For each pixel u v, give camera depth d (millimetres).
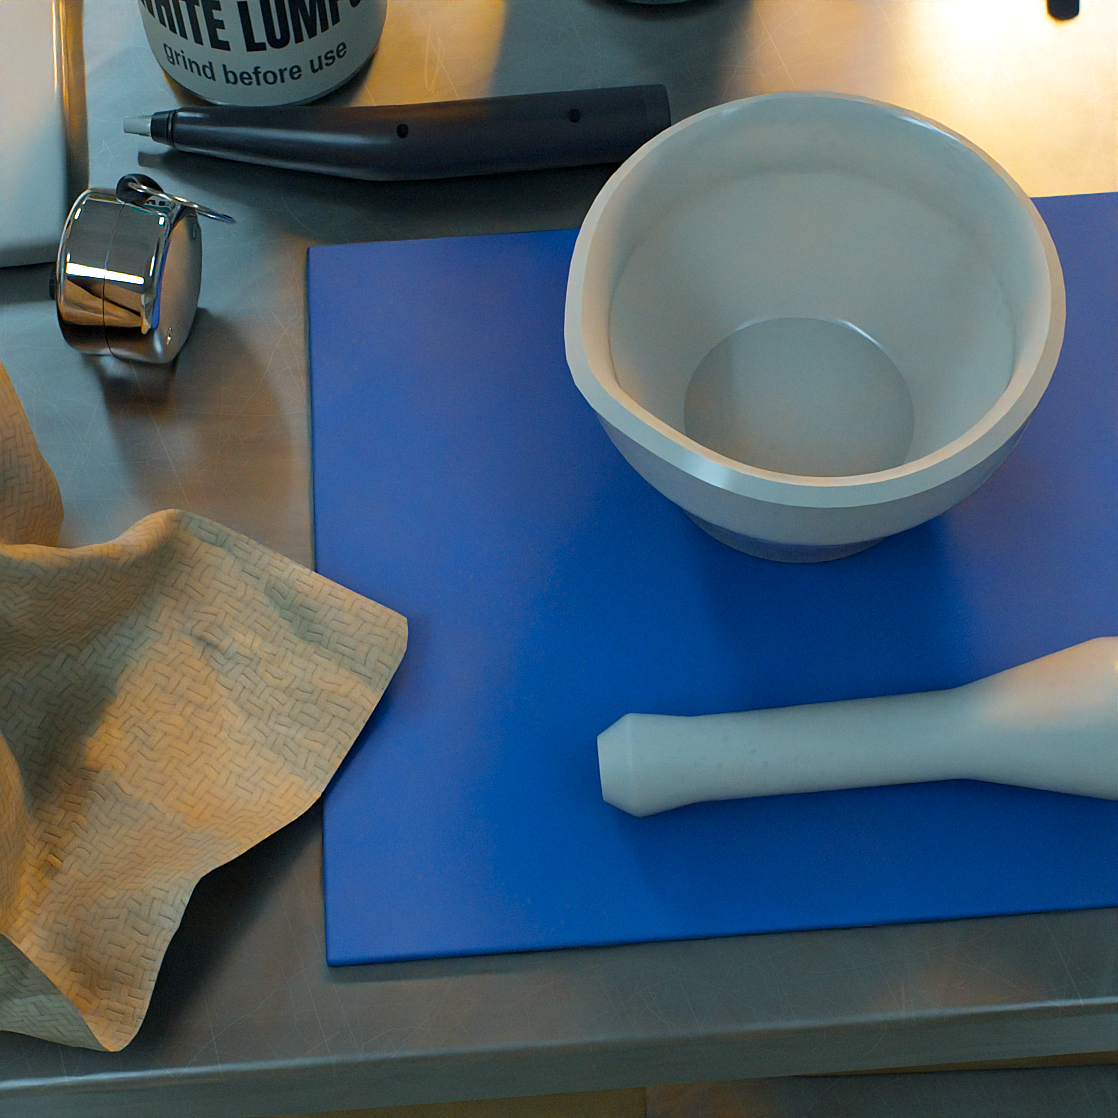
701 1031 565
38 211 662
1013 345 584
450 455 634
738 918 573
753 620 610
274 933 577
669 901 576
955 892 576
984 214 589
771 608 612
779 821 585
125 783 590
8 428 565
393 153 663
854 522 552
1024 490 627
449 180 680
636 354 603
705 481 547
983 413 586
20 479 571
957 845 582
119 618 605
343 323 653
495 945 571
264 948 575
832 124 597
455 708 600
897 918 573
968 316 605
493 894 577
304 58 673
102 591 587
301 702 596
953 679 602
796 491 543
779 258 627
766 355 631
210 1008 568
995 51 700
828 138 601
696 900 576
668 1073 586
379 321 654
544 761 593
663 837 583
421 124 662
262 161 674
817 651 606
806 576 616
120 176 682
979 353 600
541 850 582
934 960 572
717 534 613
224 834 575
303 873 584
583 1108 1036
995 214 584
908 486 544
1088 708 558
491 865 580
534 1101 1037
